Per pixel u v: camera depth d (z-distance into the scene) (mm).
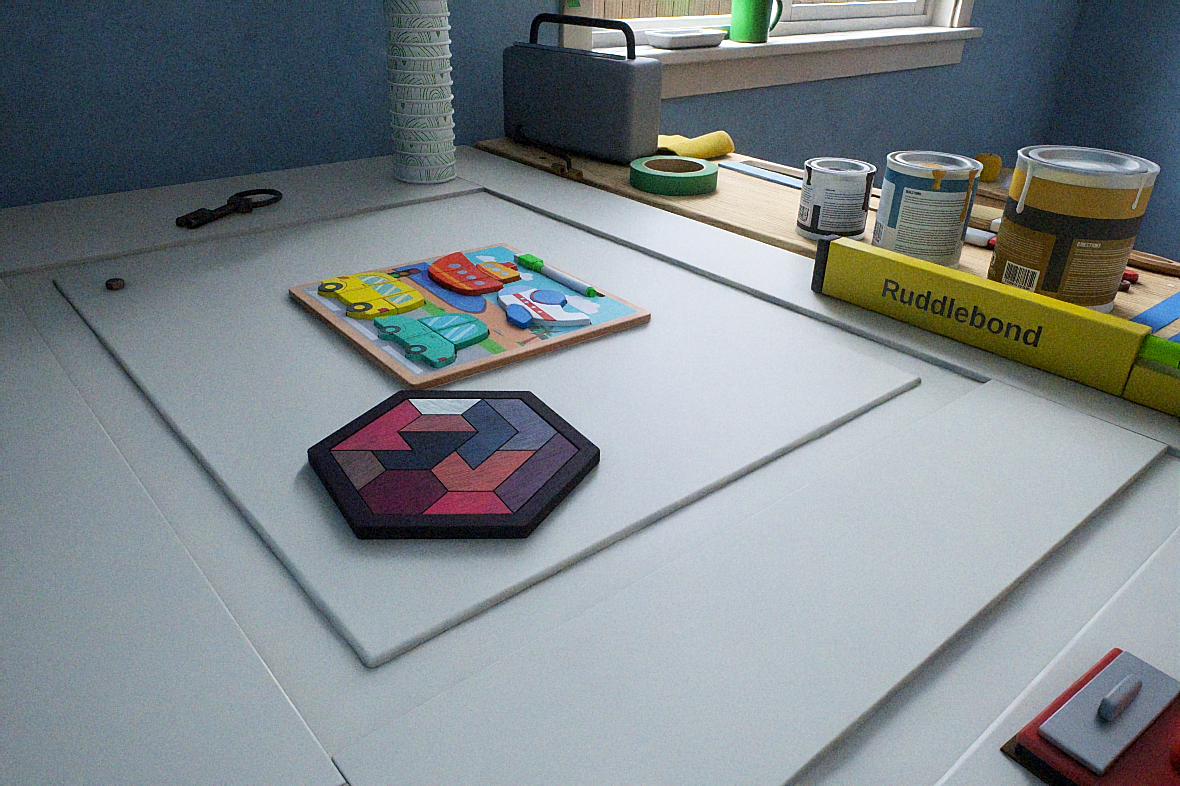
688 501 493
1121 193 687
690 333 698
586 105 1173
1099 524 488
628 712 352
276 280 776
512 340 659
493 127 1379
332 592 413
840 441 561
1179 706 349
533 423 546
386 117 1253
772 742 341
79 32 972
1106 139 2618
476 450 515
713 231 938
